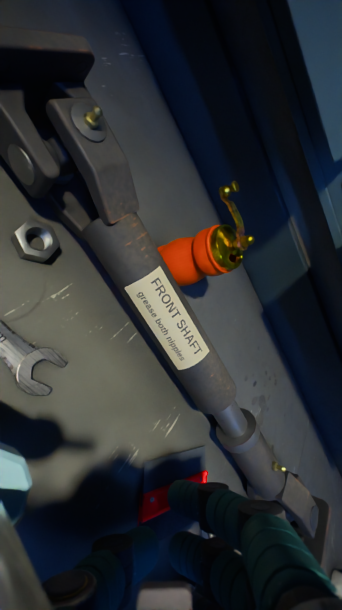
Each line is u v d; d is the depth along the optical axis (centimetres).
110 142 18.9
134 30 34.8
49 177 17.7
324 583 9.3
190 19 30.8
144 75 35.1
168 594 6.7
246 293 46.1
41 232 21.7
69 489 21.4
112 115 30.2
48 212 23.3
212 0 30.4
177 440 30.2
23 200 22.0
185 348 24.2
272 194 37.0
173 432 30.0
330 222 34.1
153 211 32.7
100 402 24.3
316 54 18.9
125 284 22.2
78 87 20.1
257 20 29.3
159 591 6.7
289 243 39.7
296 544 11.7
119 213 20.2
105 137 18.5
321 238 38.8
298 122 30.0
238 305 43.7
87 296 24.9
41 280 22.1
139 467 26.2
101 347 25.1
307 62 19.4
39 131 23.8
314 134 30.0
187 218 37.3
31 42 15.3
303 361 51.7
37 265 22.1
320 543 34.5
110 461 24.2
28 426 20.0
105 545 18.9
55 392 21.7
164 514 27.2
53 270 22.9
